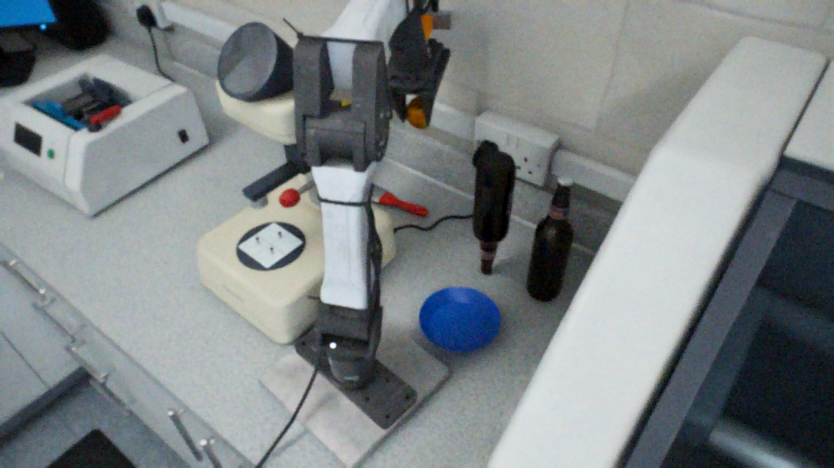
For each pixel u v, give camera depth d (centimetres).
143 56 162.5
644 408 43.6
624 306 45.5
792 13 66.3
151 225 111.1
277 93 74.9
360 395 80.8
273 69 71.7
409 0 72.0
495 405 82.3
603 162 93.7
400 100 93.8
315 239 94.6
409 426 80.2
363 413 79.9
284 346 90.2
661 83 80.4
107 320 94.5
